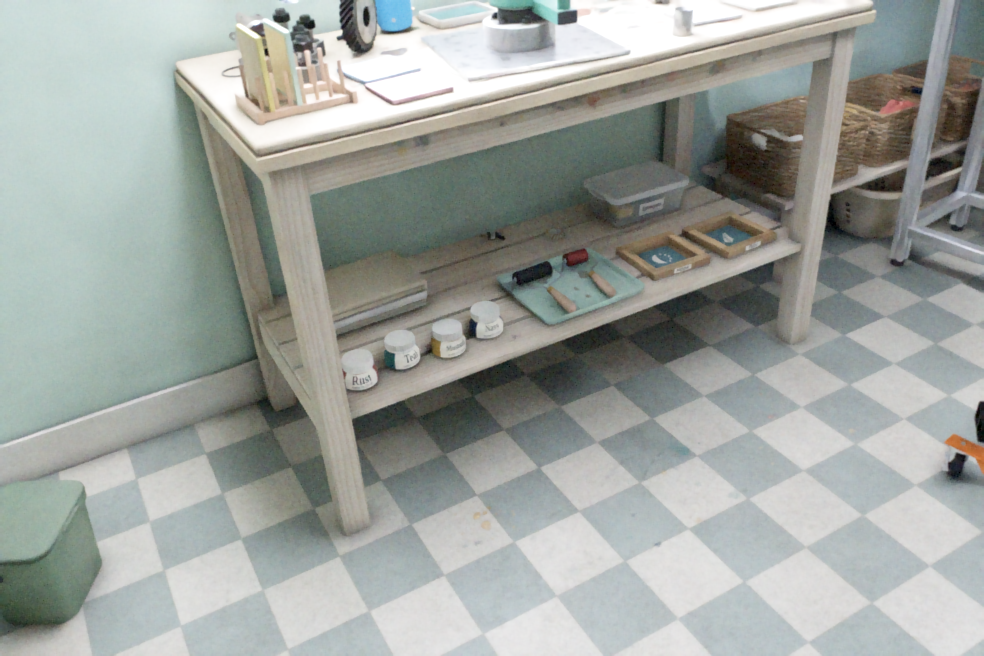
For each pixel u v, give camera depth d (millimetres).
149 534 1885
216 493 1982
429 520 1864
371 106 1469
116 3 1710
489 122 1566
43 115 1735
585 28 1775
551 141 2378
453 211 2322
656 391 2198
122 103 1799
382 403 1743
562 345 2402
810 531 1771
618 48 1634
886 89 2816
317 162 1438
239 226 1953
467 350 1873
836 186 2500
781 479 1903
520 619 1632
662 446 2019
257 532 1869
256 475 2025
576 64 1600
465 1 2072
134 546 1857
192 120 1884
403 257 2309
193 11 1787
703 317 2477
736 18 1801
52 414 2026
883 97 2831
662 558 1735
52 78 1713
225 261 2067
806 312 2298
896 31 2870
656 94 1729
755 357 2295
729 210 2372
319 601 1699
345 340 1939
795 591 1646
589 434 2071
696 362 2293
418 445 2077
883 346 2301
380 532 1844
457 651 1581
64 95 1738
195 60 1798
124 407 2092
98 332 1992
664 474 1939
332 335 1593
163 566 1803
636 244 2195
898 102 2683
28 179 1775
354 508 1814
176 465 2075
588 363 2320
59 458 2067
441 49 1710
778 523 1795
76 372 2009
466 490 1935
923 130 2418
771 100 2726
